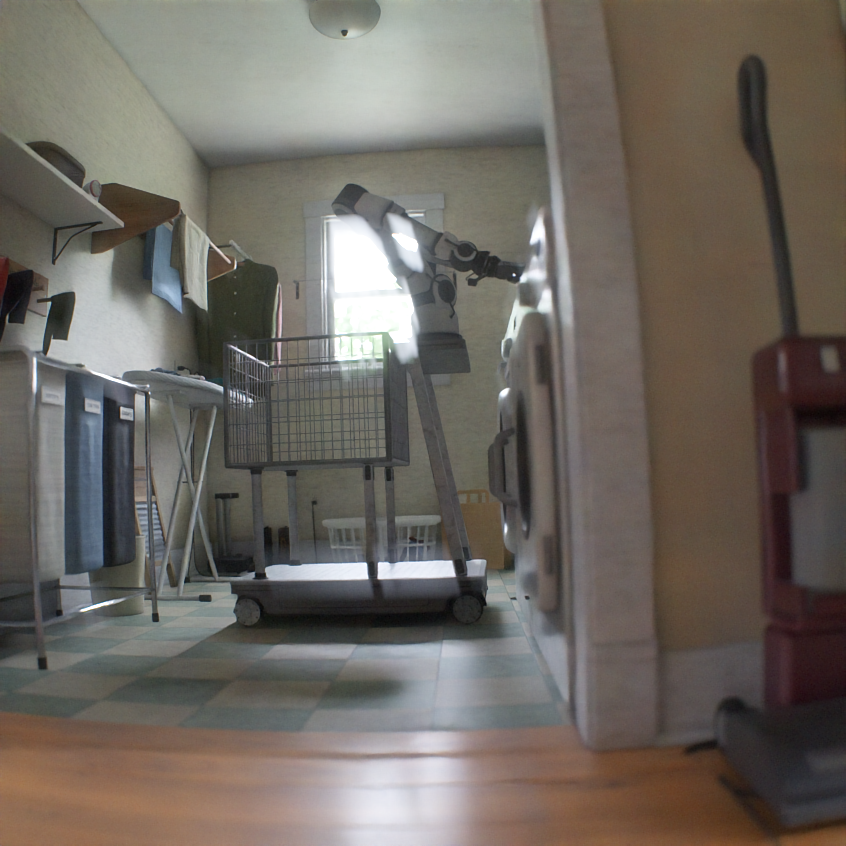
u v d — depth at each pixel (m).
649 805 0.908
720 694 1.138
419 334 2.487
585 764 1.085
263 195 4.536
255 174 4.548
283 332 4.474
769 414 1.048
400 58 3.436
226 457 2.431
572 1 1.222
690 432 1.184
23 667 1.727
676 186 1.211
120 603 2.596
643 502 1.162
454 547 2.358
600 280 1.187
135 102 3.362
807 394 0.983
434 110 4.005
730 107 1.216
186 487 4.079
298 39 3.203
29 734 1.196
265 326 4.143
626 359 1.178
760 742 0.859
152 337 3.661
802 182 1.203
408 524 3.944
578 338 1.199
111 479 2.305
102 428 2.237
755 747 0.867
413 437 4.403
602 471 1.168
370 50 3.347
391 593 2.349
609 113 1.205
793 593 0.971
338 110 3.946
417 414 4.410
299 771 1.103
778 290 1.106
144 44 3.083
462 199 4.483
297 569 2.710
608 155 1.200
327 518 4.393
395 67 3.521
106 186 2.979
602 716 1.137
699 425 1.184
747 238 1.200
